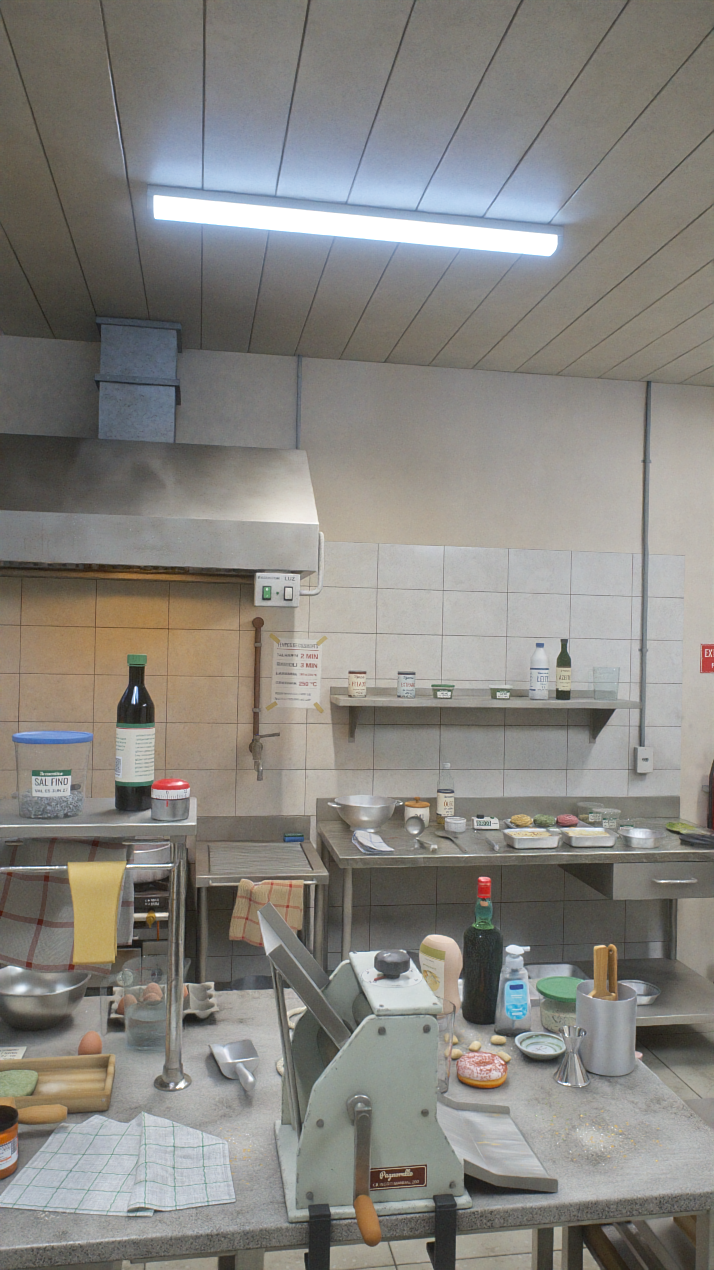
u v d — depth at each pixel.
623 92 2.105
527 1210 1.293
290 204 2.645
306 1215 1.244
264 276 3.219
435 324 3.668
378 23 1.888
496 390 4.273
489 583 4.258
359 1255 2.565
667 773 4.403
